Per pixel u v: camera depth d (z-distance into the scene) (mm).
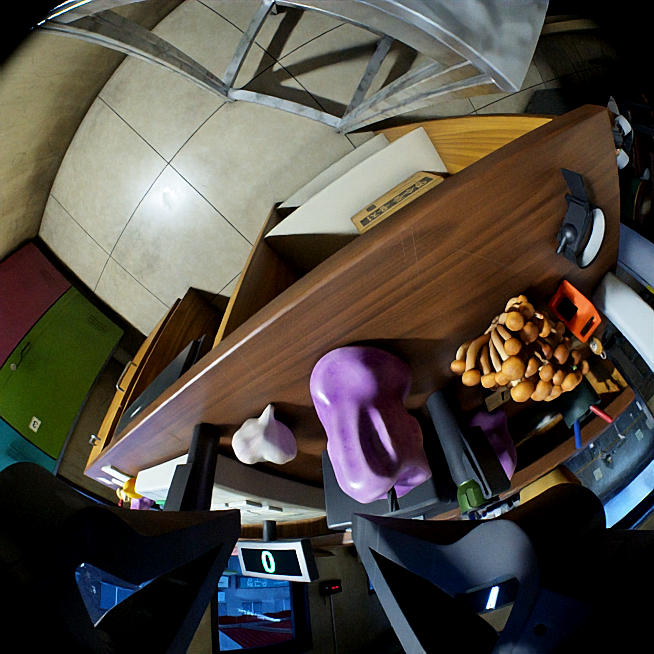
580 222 120
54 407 636
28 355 597
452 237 153
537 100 536
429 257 162
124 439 320
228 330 321
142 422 280
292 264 663
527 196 130
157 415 265
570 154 101
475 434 202
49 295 798
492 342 178
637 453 1400
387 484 128
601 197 117
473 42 69
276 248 631
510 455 245
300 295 178
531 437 383
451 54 93
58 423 621
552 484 239
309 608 1236
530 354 141
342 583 1688
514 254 161
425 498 196
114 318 1193
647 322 106
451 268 168
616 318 150
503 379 146
